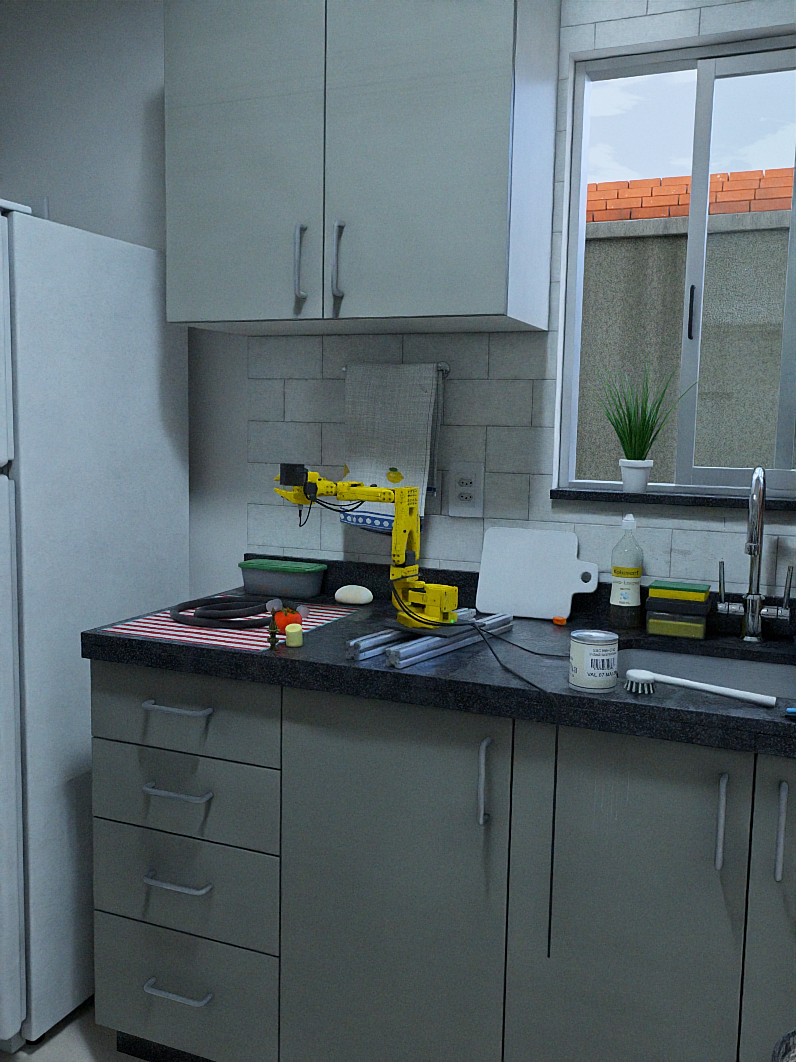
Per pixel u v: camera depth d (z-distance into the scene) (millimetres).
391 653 1618
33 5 2470
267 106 1883
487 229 1738
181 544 2352
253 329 2132
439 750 1599
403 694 1589
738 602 1925
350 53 1806
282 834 1734
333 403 2247
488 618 1888
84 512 2028
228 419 2366
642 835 1481
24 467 1865
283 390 2294
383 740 1638
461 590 2149
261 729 1730
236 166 1922
